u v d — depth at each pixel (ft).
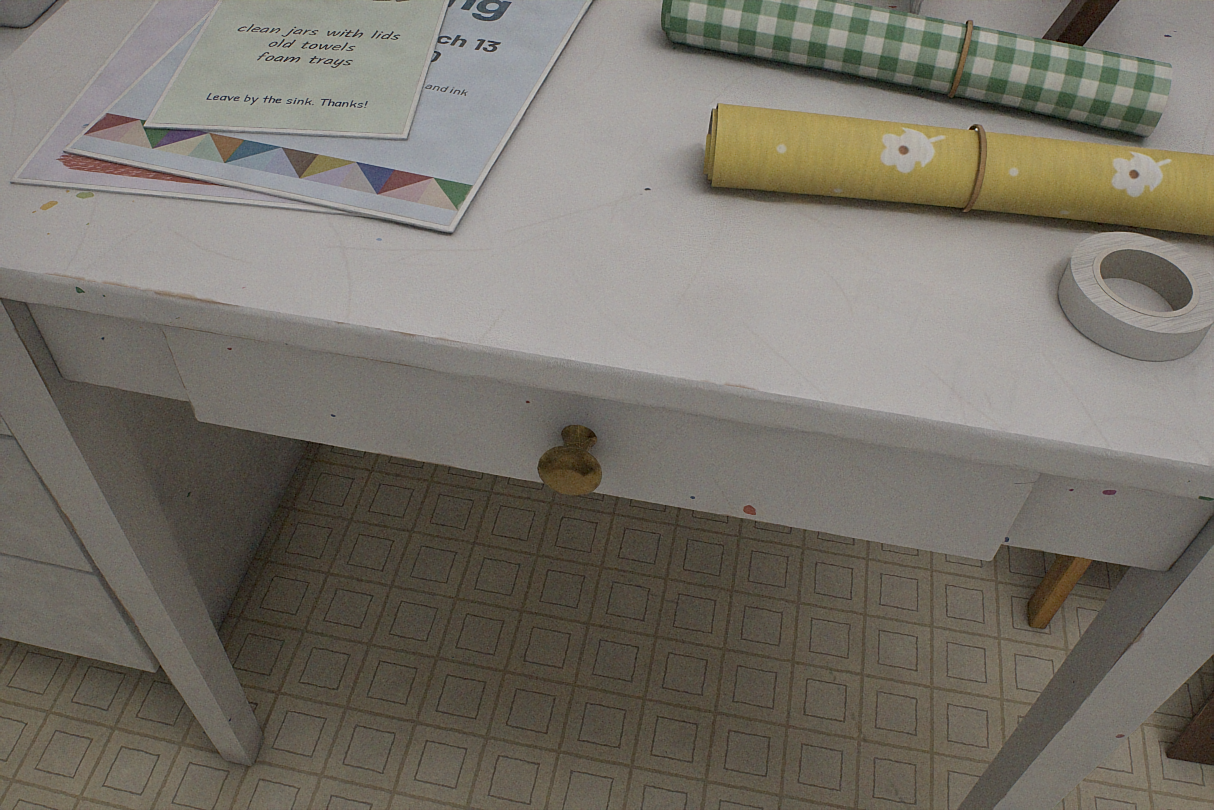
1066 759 2.241
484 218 1.687
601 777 3.364
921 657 3.675
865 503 1.684
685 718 3.505
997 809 2.496
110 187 1.706
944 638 3.726
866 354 1.514
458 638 3.674
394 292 1.569
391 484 4.098
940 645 3.707
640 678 3.595
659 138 1.843
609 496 4.092
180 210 1.681
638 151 1.816
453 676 3.579
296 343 1.580
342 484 4.091
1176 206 1.646
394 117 1.829
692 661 3.643
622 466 1.734
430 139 1.800
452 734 3.443
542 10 2.097
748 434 1.616
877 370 1.494
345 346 1.563
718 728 3.484
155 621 2.627
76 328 1.854
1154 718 3.539
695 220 1.699
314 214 1.682
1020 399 1.466
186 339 1.712
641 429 1.656
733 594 3.822
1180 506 1.639
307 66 1.930
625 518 4.027
